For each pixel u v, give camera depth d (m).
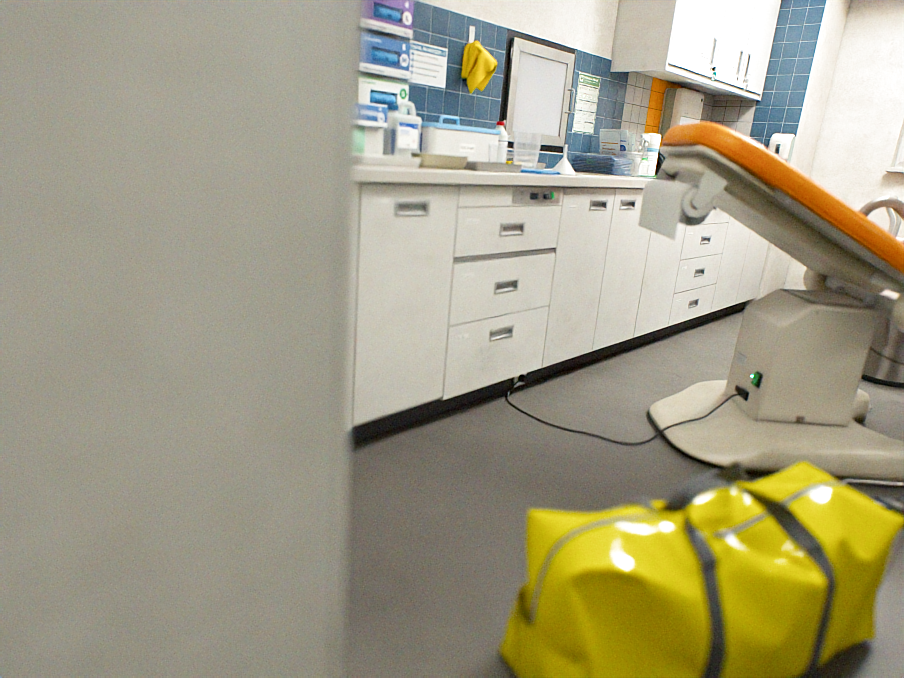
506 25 2.803
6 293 0.449
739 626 1.067
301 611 0.745
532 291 2.449
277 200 0.586
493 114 2.876
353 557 1.494
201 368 0.573
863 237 1.854
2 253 0.441
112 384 0.519
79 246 0.475
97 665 0.573
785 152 4.145
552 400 2.557
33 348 0.470
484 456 2.041
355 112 0.625
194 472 0.595
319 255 0.636
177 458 0.578
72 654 0.553
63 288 0.475
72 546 0.529
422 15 2.444
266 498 0.665
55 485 0.507
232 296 0.577
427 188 1.908
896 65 4.173
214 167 0.535
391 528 1.619
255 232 0.578
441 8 2.503
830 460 2.011
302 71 0.571
